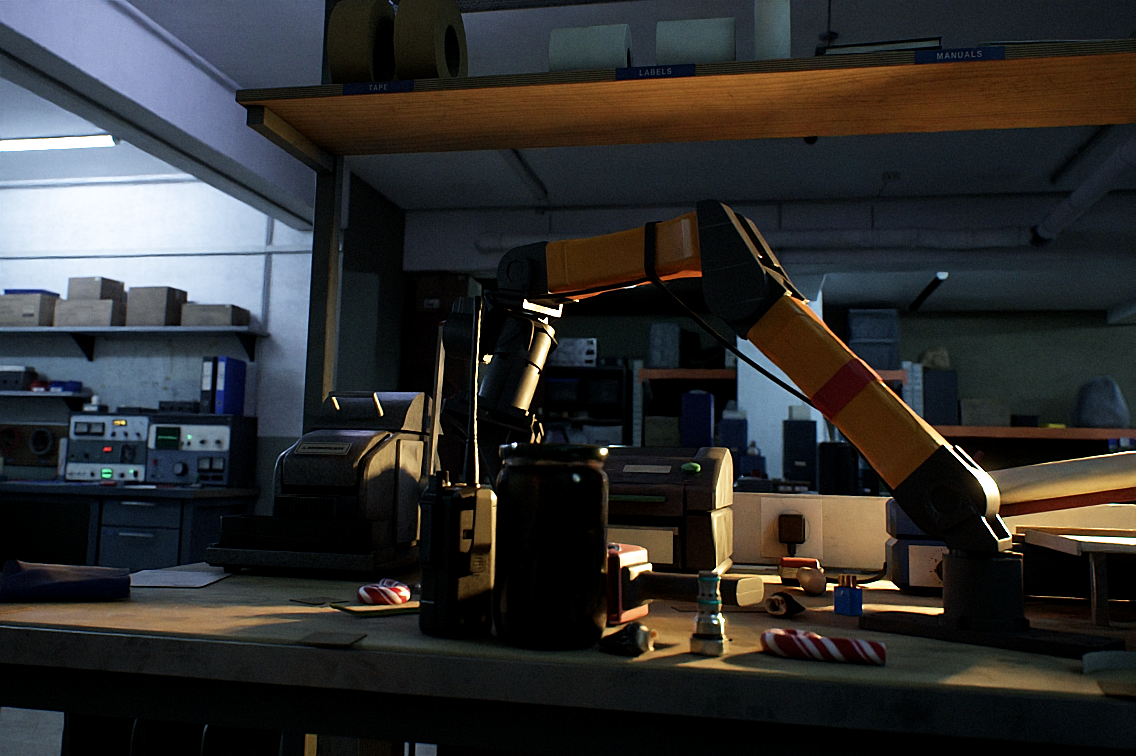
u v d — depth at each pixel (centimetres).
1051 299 830.6
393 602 101.0
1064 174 577.2
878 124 149.4
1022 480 121.2
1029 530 117.9
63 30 362.5
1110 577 116.6
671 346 899.3
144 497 539.1
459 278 711.1
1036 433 812.6
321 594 107.6
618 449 889.3
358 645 78.6
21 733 389.9
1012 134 524.4
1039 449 868.4
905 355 901.2
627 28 146.1
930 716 69.2
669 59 141.4
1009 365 882.1
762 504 150.7
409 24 147.3
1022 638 83.6
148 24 413.0
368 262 649.7
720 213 102.1
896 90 136.1
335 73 150.4
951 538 87.8
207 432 577.0
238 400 599.5
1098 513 141.2
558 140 160.7
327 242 170.6
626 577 90.5
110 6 388.8
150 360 627.2
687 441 729.2
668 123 151.4
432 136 160.4
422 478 147.3
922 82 133.1
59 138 570.5
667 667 73.5
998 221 633.5
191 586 109.9
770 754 74.4
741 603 86.6
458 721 79.5
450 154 583.8
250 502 592.4
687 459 129.9
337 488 149.1
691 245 104.7
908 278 759.3
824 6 387.1
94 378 634.0
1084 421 824.1
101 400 631.0
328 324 168.9
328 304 169.3
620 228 683.6
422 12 147.5
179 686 84.8
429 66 147.3
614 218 685.4
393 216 694.4
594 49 143.5
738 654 78.6
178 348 624.2
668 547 120.0
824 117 147.1
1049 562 118.1
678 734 76.0
